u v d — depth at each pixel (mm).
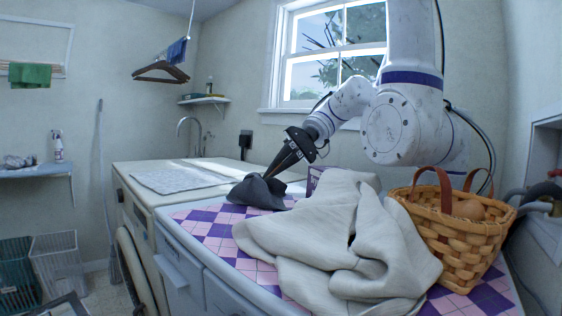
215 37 1641
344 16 1040
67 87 1077
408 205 294
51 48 927
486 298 197
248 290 254
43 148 1002
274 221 361
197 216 458
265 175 618
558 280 154
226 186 742
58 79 1015
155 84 1599
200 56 1795
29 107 891
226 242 365
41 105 954
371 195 410
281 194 650
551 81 241
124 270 870
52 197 1070
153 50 1523
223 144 1585
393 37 432
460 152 478
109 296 1109
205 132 1743
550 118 254
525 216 301
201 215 466
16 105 820
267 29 1249
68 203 1167
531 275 228
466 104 652
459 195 377
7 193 814
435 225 258
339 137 1011
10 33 693
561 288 143
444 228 243
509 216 220
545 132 314
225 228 419
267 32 1247
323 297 221
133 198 599
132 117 1501
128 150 1512
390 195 337
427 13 385
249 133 1391
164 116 1709
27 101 874
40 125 968
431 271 232
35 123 939
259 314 240
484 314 171
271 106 1273
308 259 277
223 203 559
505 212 282
